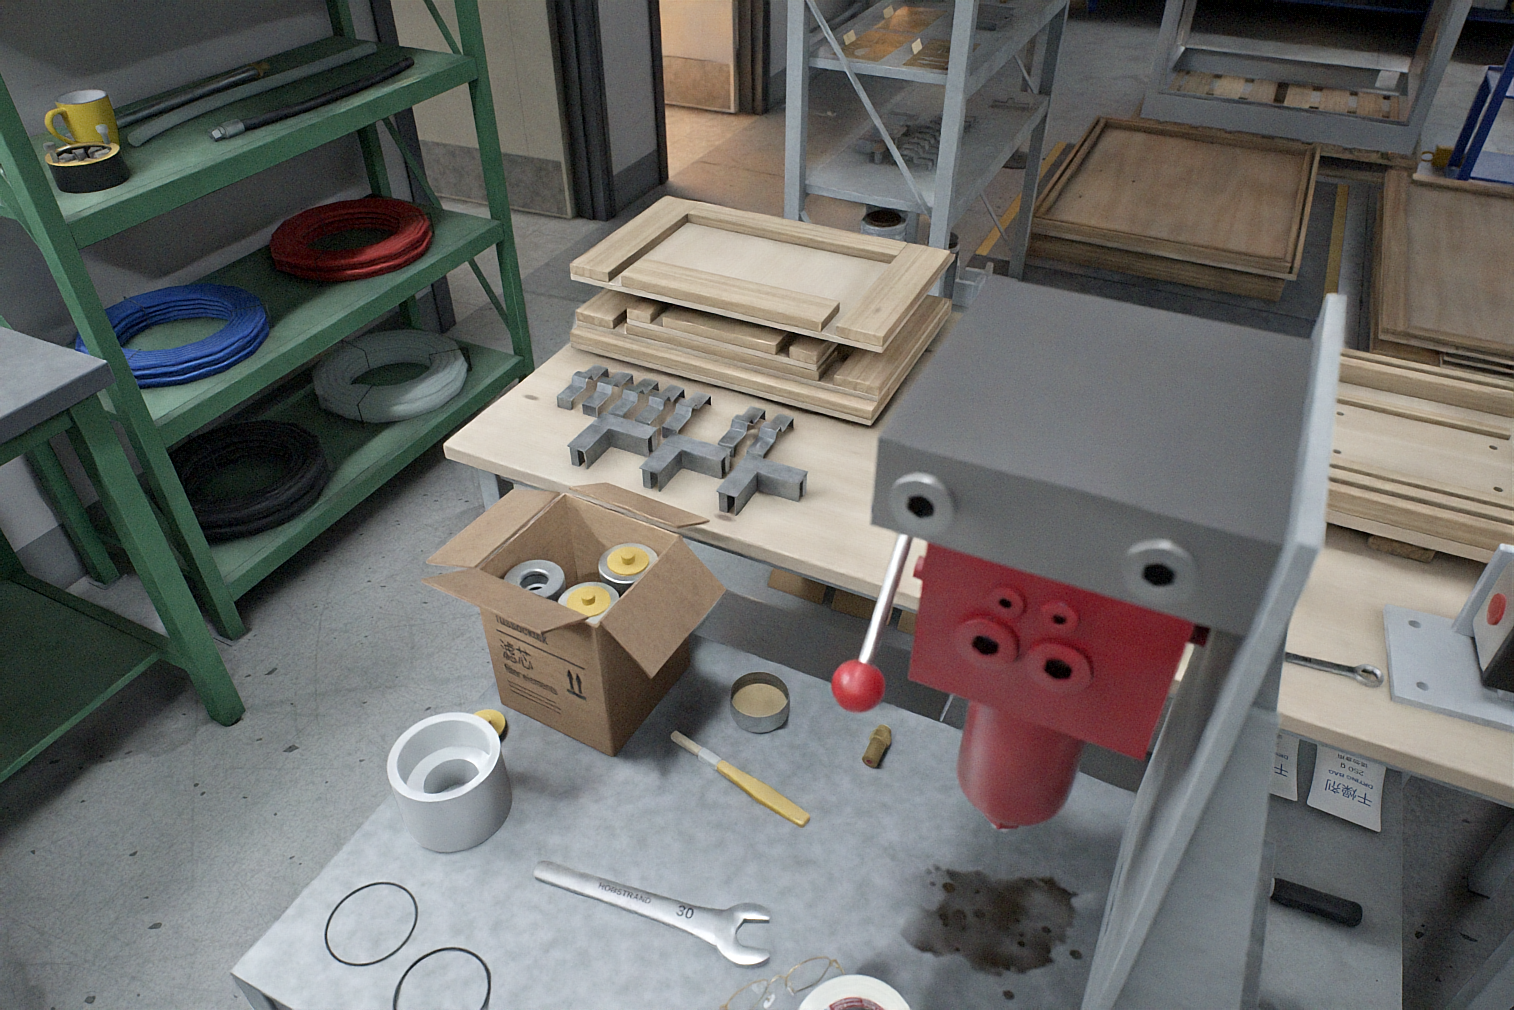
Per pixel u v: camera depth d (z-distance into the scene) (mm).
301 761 2079
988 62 2356
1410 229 3763
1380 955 1501
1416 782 2035
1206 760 626
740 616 2045
